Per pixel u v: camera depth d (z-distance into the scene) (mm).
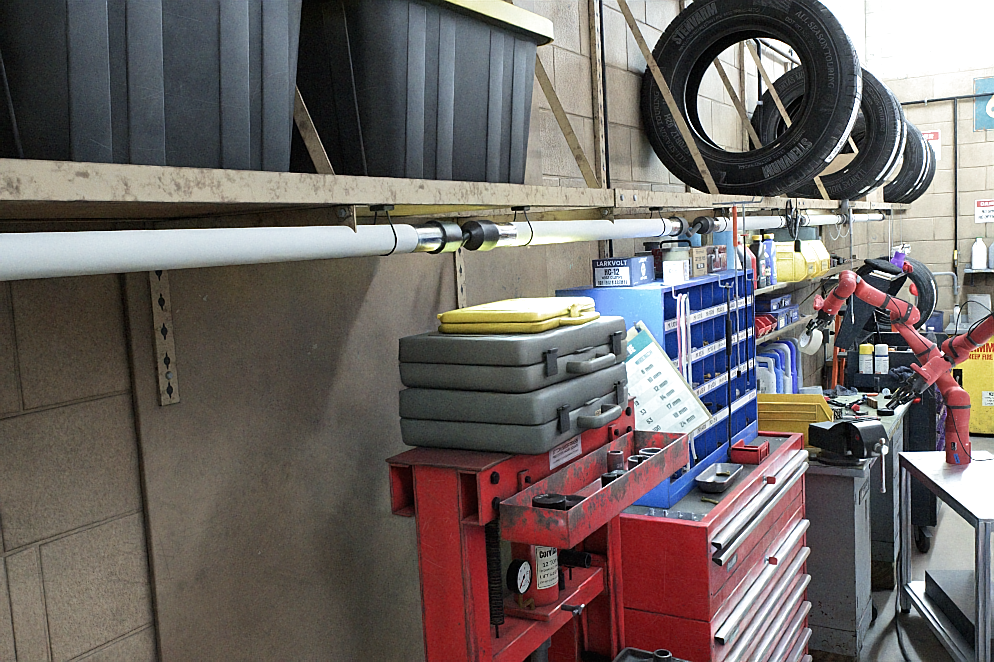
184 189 1038
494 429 1575
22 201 884
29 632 1363
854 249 7613
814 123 3125
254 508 1735
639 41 2991
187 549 1598
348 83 1409
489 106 1651
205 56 1090
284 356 1802
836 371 6263
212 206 1242
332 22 1399
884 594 4455
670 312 2377
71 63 940
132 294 1497
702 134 3515
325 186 1245
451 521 1543
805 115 3147
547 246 2807
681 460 1934
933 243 7948
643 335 2285
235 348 1691
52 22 922
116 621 1492
